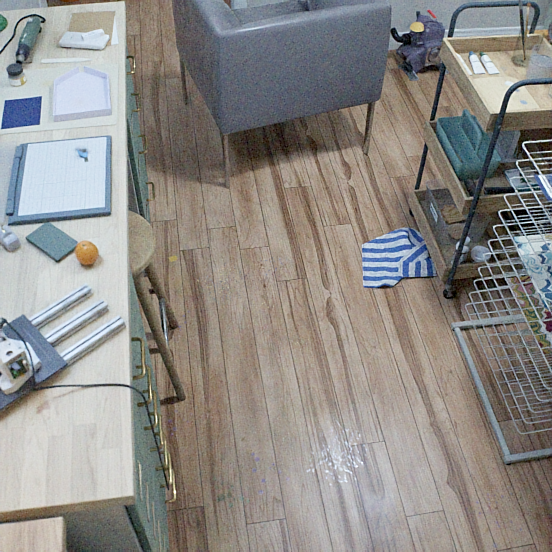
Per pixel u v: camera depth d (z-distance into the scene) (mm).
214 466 2046
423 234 2572
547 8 3616
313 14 2427
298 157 3022
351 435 2125
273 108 2629
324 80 2619
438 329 2406
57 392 1221
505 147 2398
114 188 1587
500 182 2286
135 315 1609
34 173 1604
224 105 2537
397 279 2537
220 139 3097
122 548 1290
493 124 1927
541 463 2068
